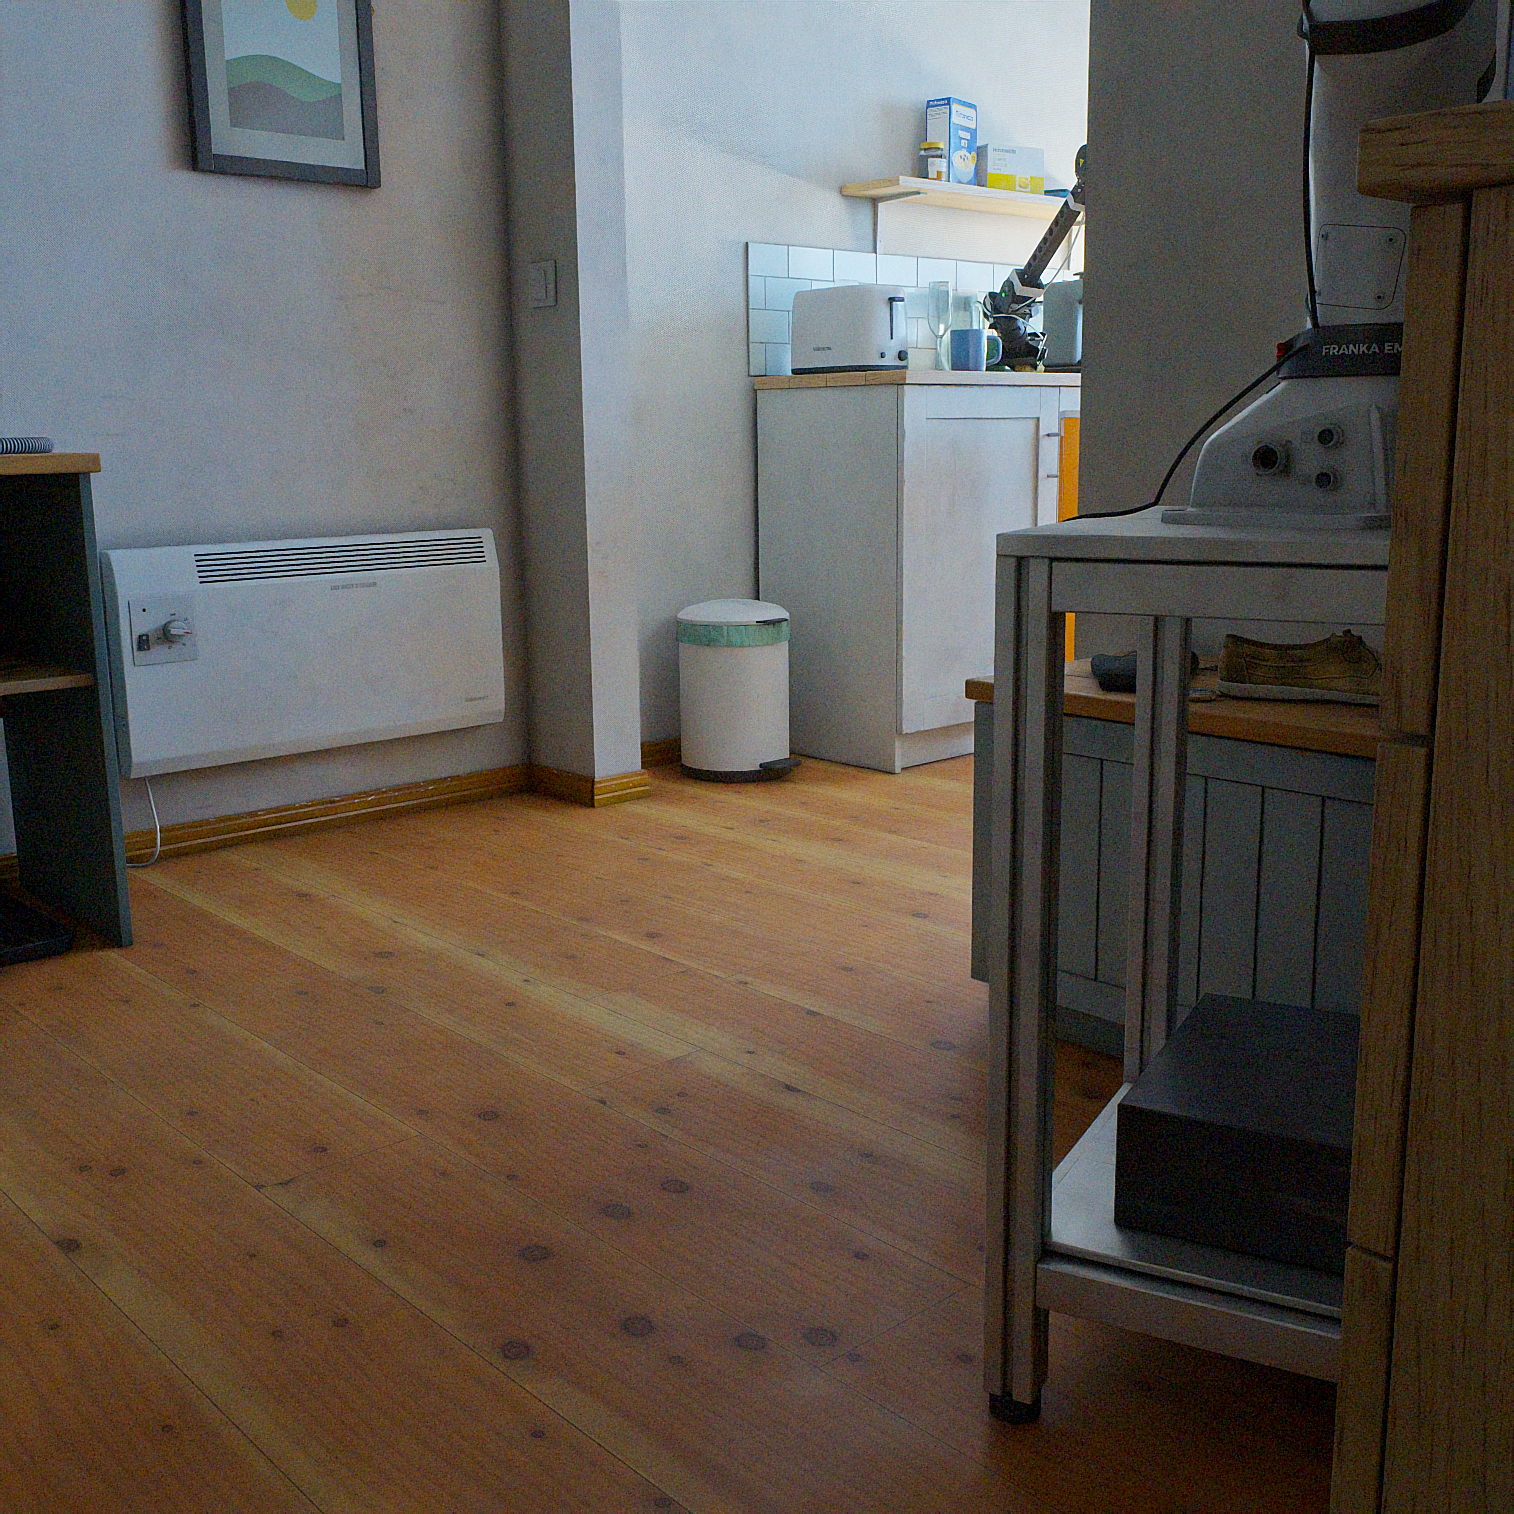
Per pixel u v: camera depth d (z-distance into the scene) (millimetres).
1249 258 2093
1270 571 1049
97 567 2357
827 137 3840
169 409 2876
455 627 3238
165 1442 1245
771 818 3217
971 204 4095
